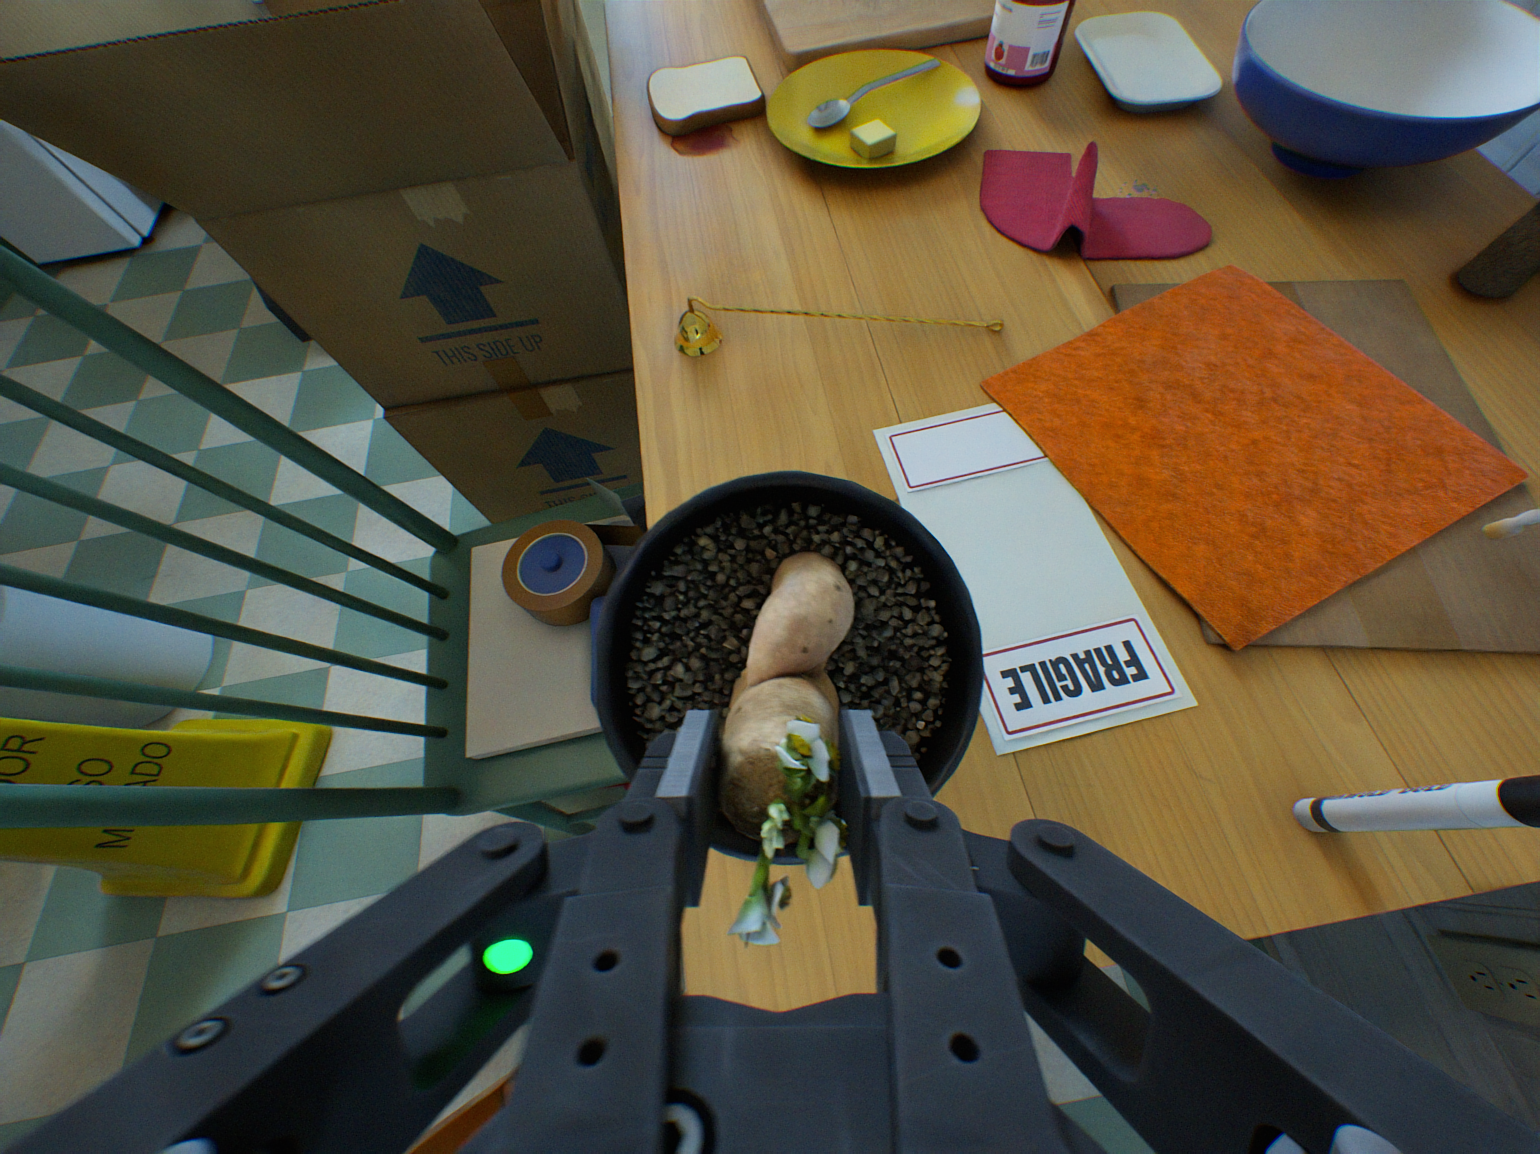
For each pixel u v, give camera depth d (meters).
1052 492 0.365
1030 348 0.419
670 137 0.567
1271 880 0.269
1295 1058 0.052
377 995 0.060
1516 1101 0.604
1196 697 0.307
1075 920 0.071
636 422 1.012
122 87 0.455
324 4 0.792
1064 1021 0.075
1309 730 0.296
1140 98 0.534
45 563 1.322
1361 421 0.366
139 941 0.971
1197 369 0.393
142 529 0.420
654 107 0.565
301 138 0.539
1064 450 0.376
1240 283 0.424
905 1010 0.051
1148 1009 0.848
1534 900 0.562
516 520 0.746
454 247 0.699
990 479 0.372
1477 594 0.316
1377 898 0.263
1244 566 0.329
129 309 1.702
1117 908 0.069
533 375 0.890
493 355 0.847
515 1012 0.078
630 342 0.863
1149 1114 0.065
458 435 0.960
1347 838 0.274
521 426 0.968
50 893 1.013
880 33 0.593
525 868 0.077
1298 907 0.264
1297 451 0.360
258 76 0.466
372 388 0.865
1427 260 0.432
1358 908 0.262
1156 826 0.282
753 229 0.498
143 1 0.634
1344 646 0.310
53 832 0.750
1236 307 0.415
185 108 0.485
